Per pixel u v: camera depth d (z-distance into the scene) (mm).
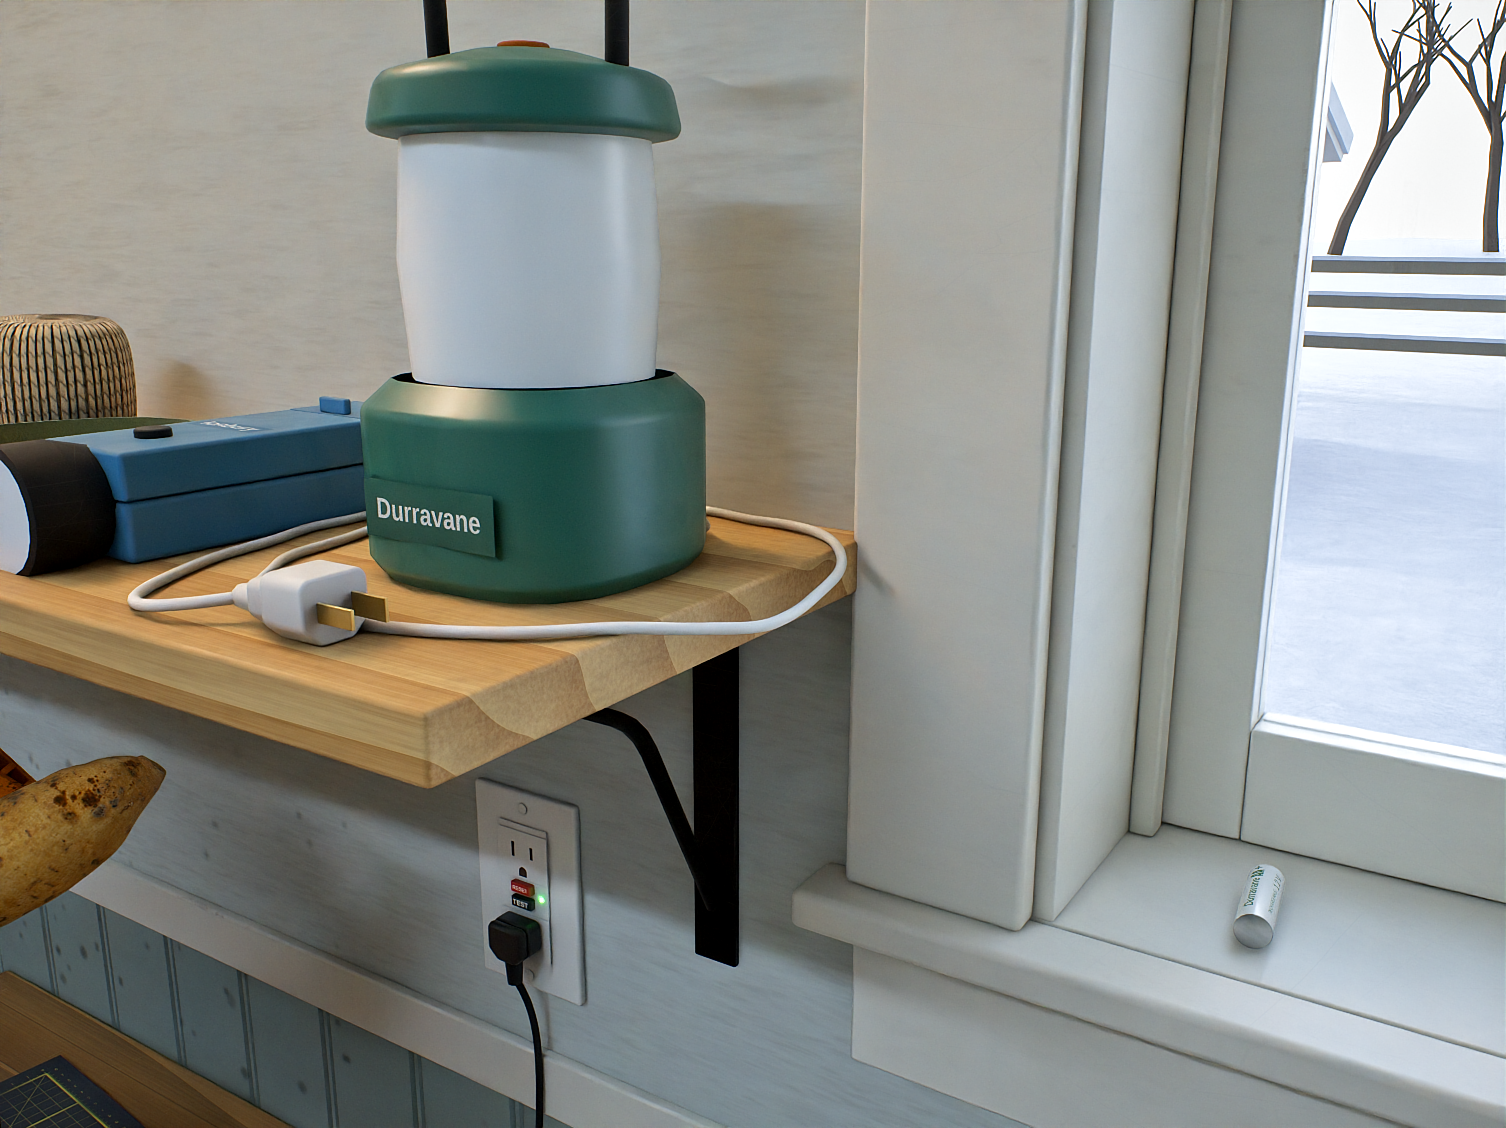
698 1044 653
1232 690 586
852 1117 608
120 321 792
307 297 696
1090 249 465
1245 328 551
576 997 686
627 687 405
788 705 579
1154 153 504
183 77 714
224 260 727
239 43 684
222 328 740
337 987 799
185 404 774
